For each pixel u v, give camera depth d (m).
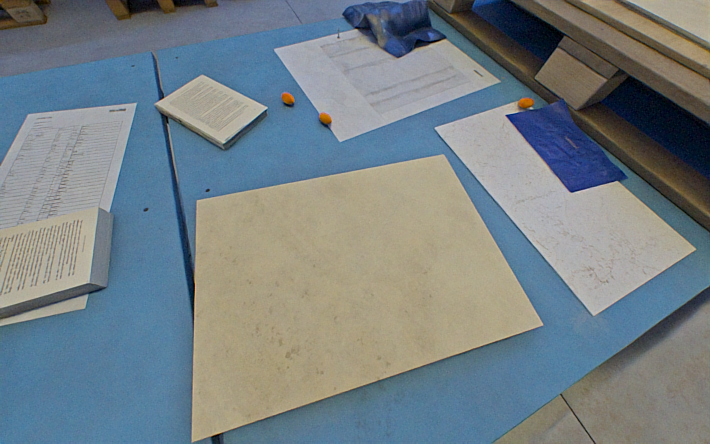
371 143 0.529
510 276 0.377
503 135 0.554
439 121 0.571
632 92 0.657
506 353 0.348
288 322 0.333
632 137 0.541
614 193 0.489
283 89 0.602
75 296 0.359
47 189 0.442
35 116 0.524
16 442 0.283
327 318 0.338
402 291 0.359
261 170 0.482
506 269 0.382
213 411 0.285
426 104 0.598
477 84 0.645
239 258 0.372
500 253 0.394
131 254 0.393
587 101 0.553
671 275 0.415
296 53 0.676
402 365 0.315
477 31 0.732
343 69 0.651
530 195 0.478
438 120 0.573
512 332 0.339
